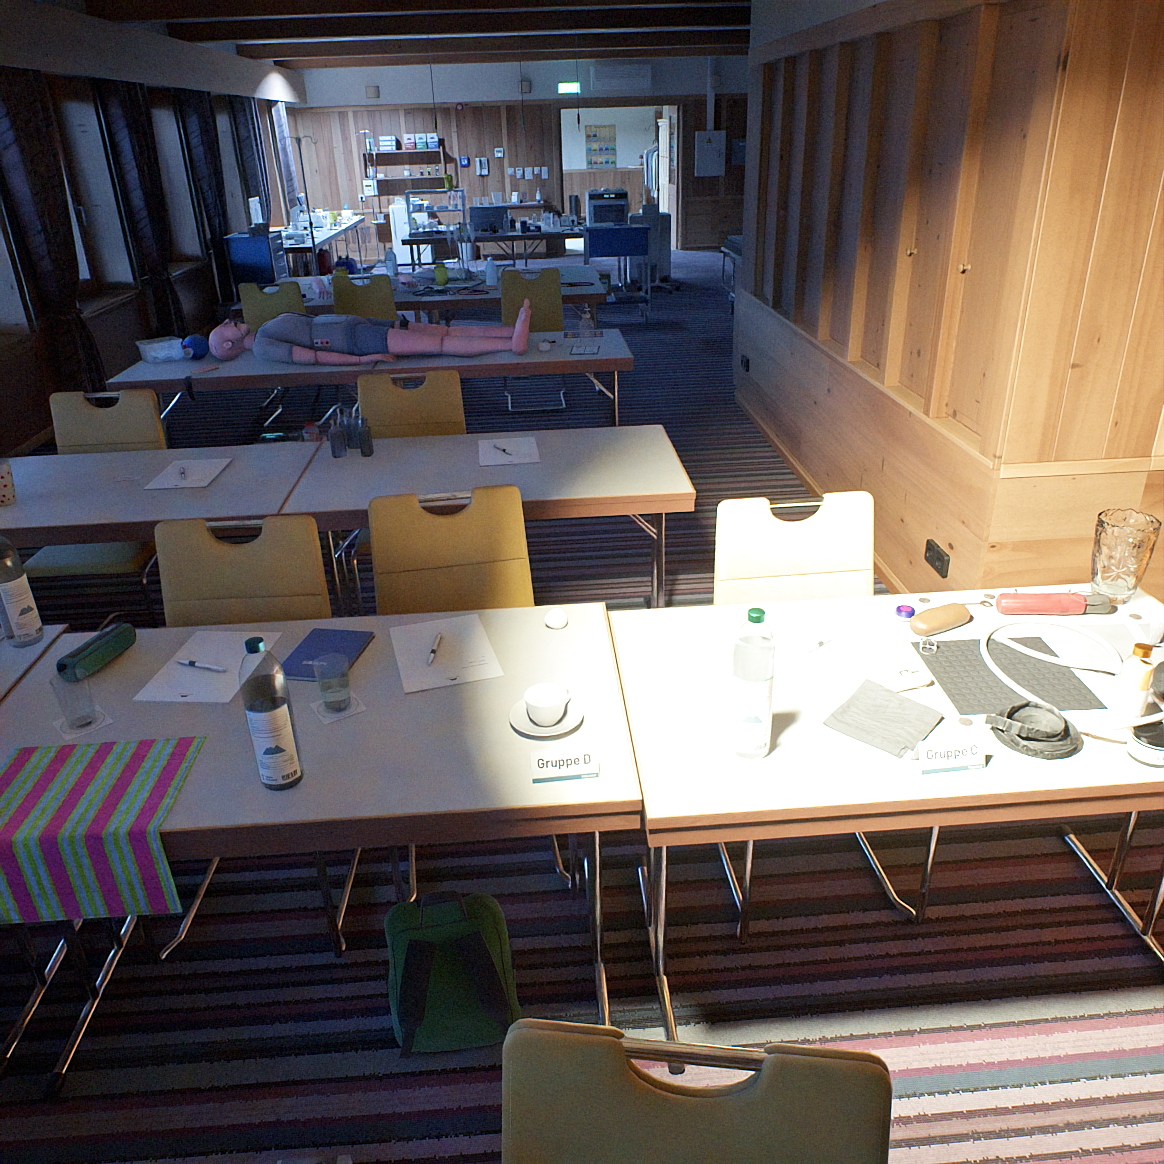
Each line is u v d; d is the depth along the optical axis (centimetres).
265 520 226.8
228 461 336.5
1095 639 203.9
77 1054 203.7
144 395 350.3
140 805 163.5
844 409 439.3
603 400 680.3
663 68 1367.4
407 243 1039.6
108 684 201.0
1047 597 214.0
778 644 207.9
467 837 163.2
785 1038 202.5
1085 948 221.6
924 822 162.4
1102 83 251.6
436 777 168.7
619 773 168.2
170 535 226.8
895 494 383.0
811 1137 93.1
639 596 395.4
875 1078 90.2
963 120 305.4
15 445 572.2
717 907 237.2
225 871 254.0
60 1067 197.1
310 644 211.9
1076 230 268.2
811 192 486.6
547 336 524.0
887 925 230.1
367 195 1366.9
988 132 300.0
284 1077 197.5
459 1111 189.5
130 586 419.5
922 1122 184.3
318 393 724.8
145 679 202.5
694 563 423.5
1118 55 248.9
